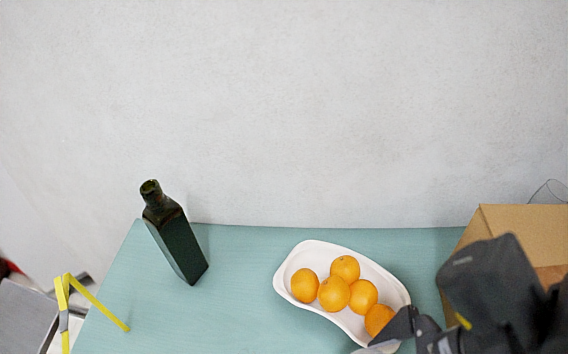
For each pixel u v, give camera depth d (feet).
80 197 2.204
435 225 1.846
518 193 1.554
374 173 1.619
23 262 3.401
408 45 1.129
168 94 1.450
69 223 2.559
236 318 1.528
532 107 1.167
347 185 1.707
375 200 1.759
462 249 0.697
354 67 1.238
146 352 1.379
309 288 1.440
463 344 0.609
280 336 1.426
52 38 1.265
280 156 1.629
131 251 1.955
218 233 2.030
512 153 1.372
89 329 1.473
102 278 3.379
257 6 1.119
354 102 1.352
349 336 1.378
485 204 1.112
